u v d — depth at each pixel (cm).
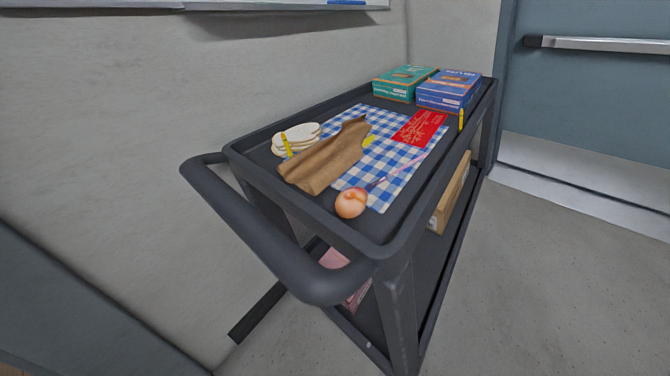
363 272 21.2
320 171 36.2
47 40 27.4
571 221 88.8
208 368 51.6
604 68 81.5
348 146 43.0
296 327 60.0
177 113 39.1
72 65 29.3
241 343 57.2
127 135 34.5
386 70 94.5
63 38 28.4
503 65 86.9
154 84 36.0
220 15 41.9
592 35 79.5
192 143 41.7
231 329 54.7
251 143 46.2
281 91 55.2
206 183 30.3
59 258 31.0
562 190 103.6
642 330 58.6
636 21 72.2
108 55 31.6
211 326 50.5
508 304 64.1
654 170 86.1
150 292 40.2
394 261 23.7
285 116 57.3
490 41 85.8
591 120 90.6
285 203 31.6
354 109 64.4
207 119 43.0
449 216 77.7
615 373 51.7
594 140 93.0
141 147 36.0
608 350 55.2
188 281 45.0
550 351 55.2
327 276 19.7
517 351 55.3
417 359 41.5
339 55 69.8
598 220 89.0
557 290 67.1
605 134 90.0
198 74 40.6
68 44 28.7
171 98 38.1
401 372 38.0
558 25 83.5
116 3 30.4
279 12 51.3
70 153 30.3
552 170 108.0
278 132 51.1
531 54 92.3
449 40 94.5
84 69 30.1
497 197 100.5
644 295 65.7
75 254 32.2
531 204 96.7
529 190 103.8
